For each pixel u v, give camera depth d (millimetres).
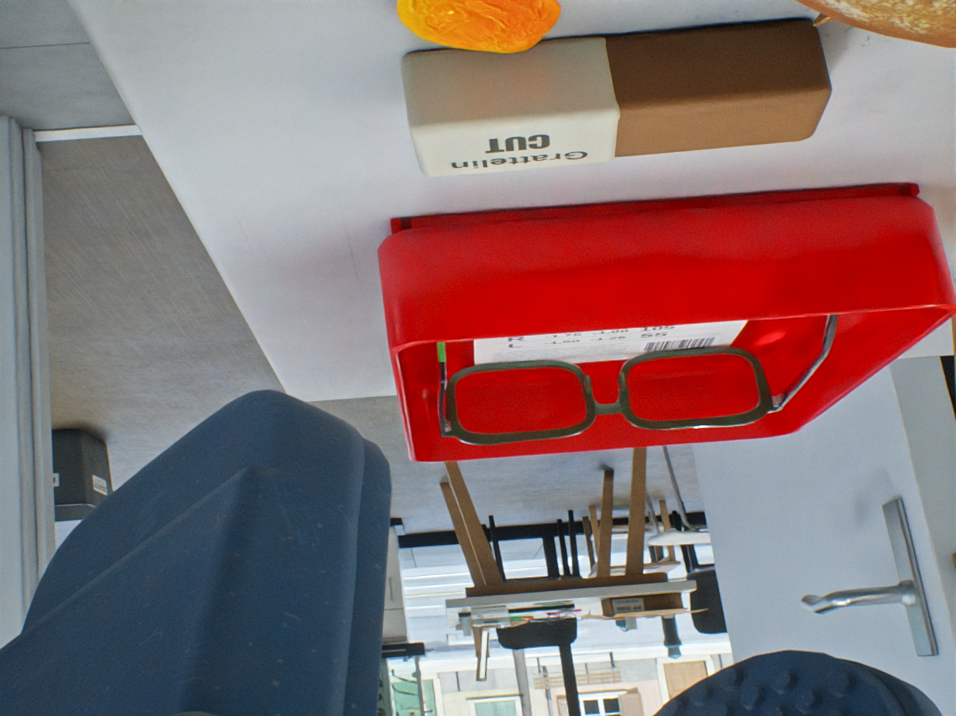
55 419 4452
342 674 97
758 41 337
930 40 247
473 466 6065
